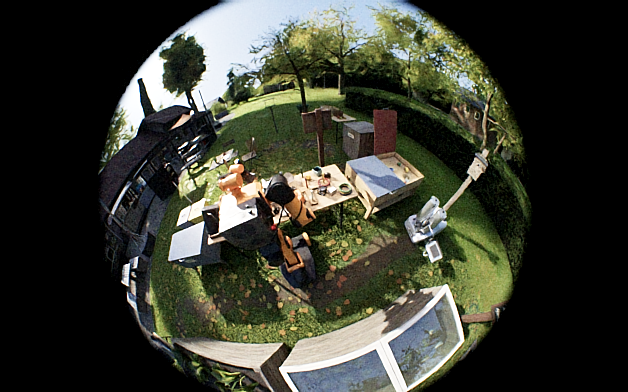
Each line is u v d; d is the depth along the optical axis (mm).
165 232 2009
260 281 1457
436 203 1147
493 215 1089
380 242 1670
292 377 298
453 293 820
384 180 1625
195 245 1155
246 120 7892
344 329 942
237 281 1438
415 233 1407
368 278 1381
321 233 1874
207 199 2596
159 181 2516
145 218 2549
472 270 847
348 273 1463
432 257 1083
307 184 1357
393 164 2015
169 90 5522
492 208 1131
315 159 3093
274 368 415
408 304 780
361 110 5903
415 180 1607
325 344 696
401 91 27879
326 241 1787
